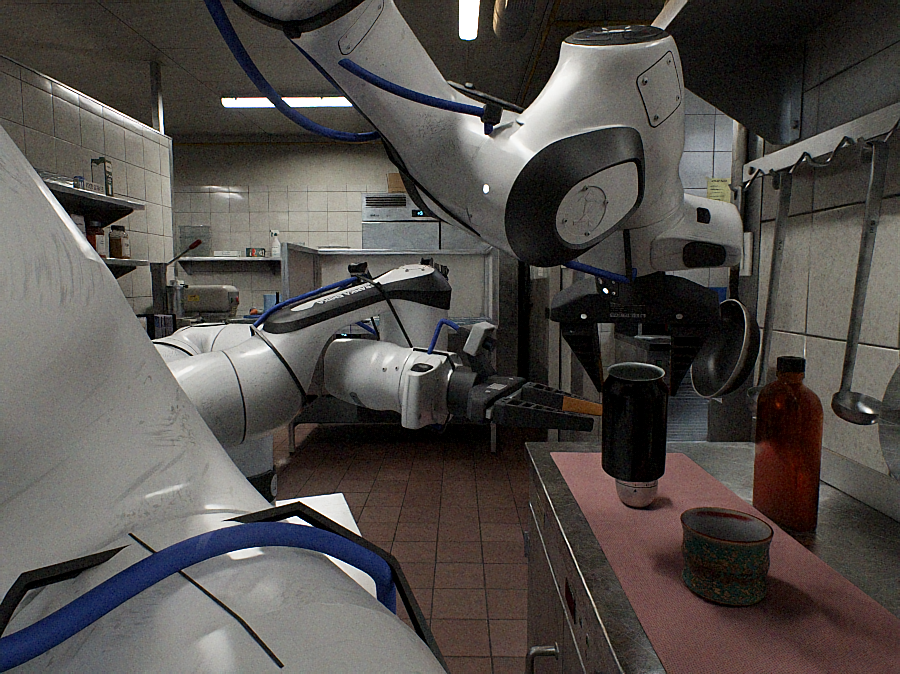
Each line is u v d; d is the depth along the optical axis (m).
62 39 3.516
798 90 0.968
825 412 0.905
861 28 0.823
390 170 5.850
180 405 0.188
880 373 0.787
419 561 2.488
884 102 0.779
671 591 0.574
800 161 0.851
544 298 3.971
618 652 0.481
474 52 3.737
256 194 5.896
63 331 0.121
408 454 4.024
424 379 0.623
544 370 3.966
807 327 0.951
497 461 3.863
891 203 0.767
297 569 0.145
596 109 0.364
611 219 0.383
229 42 0.259
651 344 2.691
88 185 2.713
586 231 0.377
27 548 0.155
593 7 3.126
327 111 5.022
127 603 0.129
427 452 4.072
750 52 0.983
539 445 1.088
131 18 3.242
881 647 0.485
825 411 0.905
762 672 0.455
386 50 0.373
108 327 0.141
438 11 3.168
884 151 0.652
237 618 0.118
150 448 0.175
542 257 0.382
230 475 0.200
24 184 0.123
